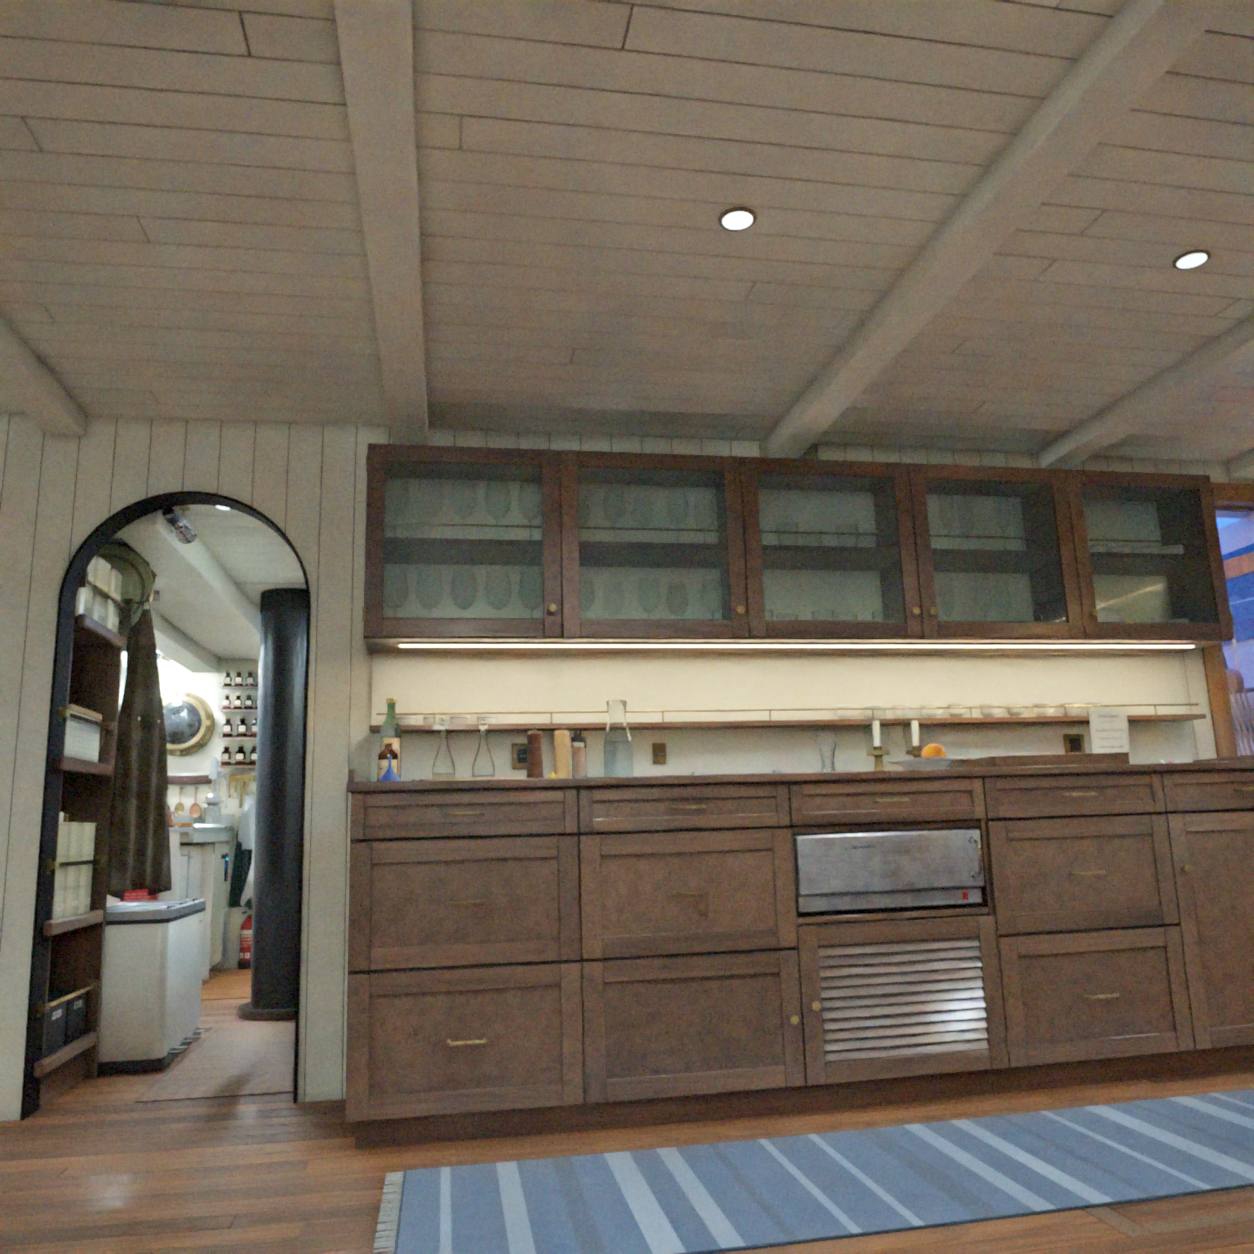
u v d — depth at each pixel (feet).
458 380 10.126
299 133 6.447
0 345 8.590
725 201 7.321
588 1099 8.410
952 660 11.859
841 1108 8.988
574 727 10.569
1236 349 9.407
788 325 9.210
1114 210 7.558
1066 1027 9.296
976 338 9.554
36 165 6.641
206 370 9.711
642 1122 8.666
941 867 9.410
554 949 8.607
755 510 10.786
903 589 10.920
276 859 14.622
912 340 9.562
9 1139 8.657
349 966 8.287
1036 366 10.192
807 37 5.780
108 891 11.095
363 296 8.468
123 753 11.623
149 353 9.324
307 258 7.872
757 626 10.527
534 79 6.049
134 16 5.451
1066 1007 9.334
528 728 10.484
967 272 7.945
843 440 12.063
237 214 7.273
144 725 11.845
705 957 8.819
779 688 11.408
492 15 5.551
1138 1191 6.676
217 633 18.321
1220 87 6.247
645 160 6.836
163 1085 10.436
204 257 7.802
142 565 12.458
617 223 7.556
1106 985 9.447
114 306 8.482
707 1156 7.750
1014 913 9.427
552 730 10.763
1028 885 9.508
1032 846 9.593
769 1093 8.904
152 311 8.578
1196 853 9.889
